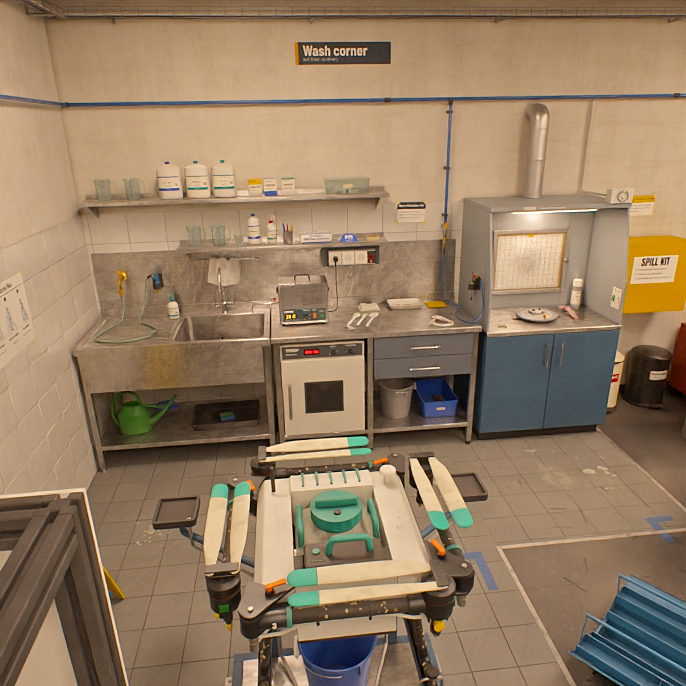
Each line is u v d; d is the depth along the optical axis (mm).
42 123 3257
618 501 3404
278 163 3821
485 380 3856
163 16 3370
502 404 3940
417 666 1707
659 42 3821
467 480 2455
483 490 2371
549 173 4056
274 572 1472
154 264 3960
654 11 3621
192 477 3729
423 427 3953
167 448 4076
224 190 3685
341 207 3975
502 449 3980
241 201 3667
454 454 3928
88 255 3896
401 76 3714
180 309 4082
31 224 3033
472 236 3905
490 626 2571
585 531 3159
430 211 4057
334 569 1391
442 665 2390
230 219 3918
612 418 4364
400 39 3634
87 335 3681
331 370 3697
